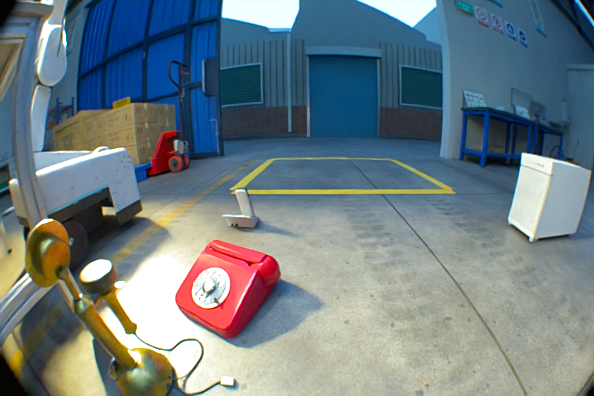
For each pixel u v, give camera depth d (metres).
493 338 0.271
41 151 0.362
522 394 0.106
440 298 0.424
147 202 1.108
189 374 0.251
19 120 0.099
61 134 1.648
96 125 1.539
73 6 1.669
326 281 0.531
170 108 2.086
